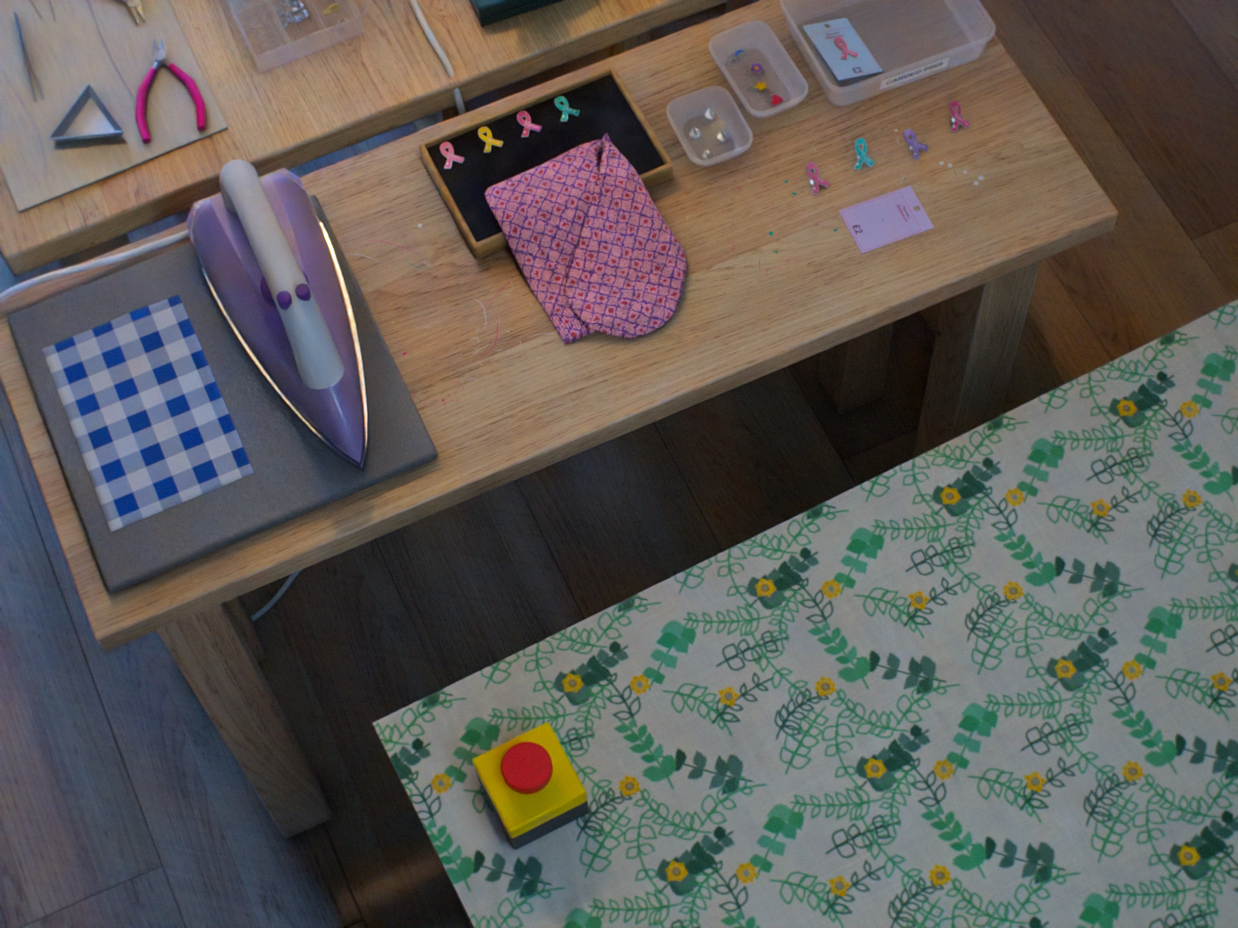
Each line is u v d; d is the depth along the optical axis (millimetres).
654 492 2604
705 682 1731
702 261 1871
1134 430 1826
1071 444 1822
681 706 1722
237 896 2386
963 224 1881
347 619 2538
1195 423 1828
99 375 1821
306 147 1953
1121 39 2905
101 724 2486
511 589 2550
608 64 1975
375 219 1902
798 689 1726
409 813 2425
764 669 1735
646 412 1809
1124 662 1728
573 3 2010
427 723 1722
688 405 1833
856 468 2611
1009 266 1878
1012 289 2017
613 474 2618
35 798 2446
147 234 2803
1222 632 1738
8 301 1875
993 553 1777
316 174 1927
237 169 1747
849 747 1702
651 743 1709
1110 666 1727
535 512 2597
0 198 1927
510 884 1658
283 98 1969
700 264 1870
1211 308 2703
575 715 1721
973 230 1878
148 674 2513
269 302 1758
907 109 1941
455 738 1715
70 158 1941
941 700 1718
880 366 2575
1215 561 1767
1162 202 2779
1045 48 2901
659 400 1808
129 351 1831
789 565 1777
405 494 1774
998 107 1939
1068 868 1650
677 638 1750
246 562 1749
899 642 1742
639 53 1980
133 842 2418
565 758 1648
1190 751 1691
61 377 1821
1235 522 1783
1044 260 2743
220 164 1936
